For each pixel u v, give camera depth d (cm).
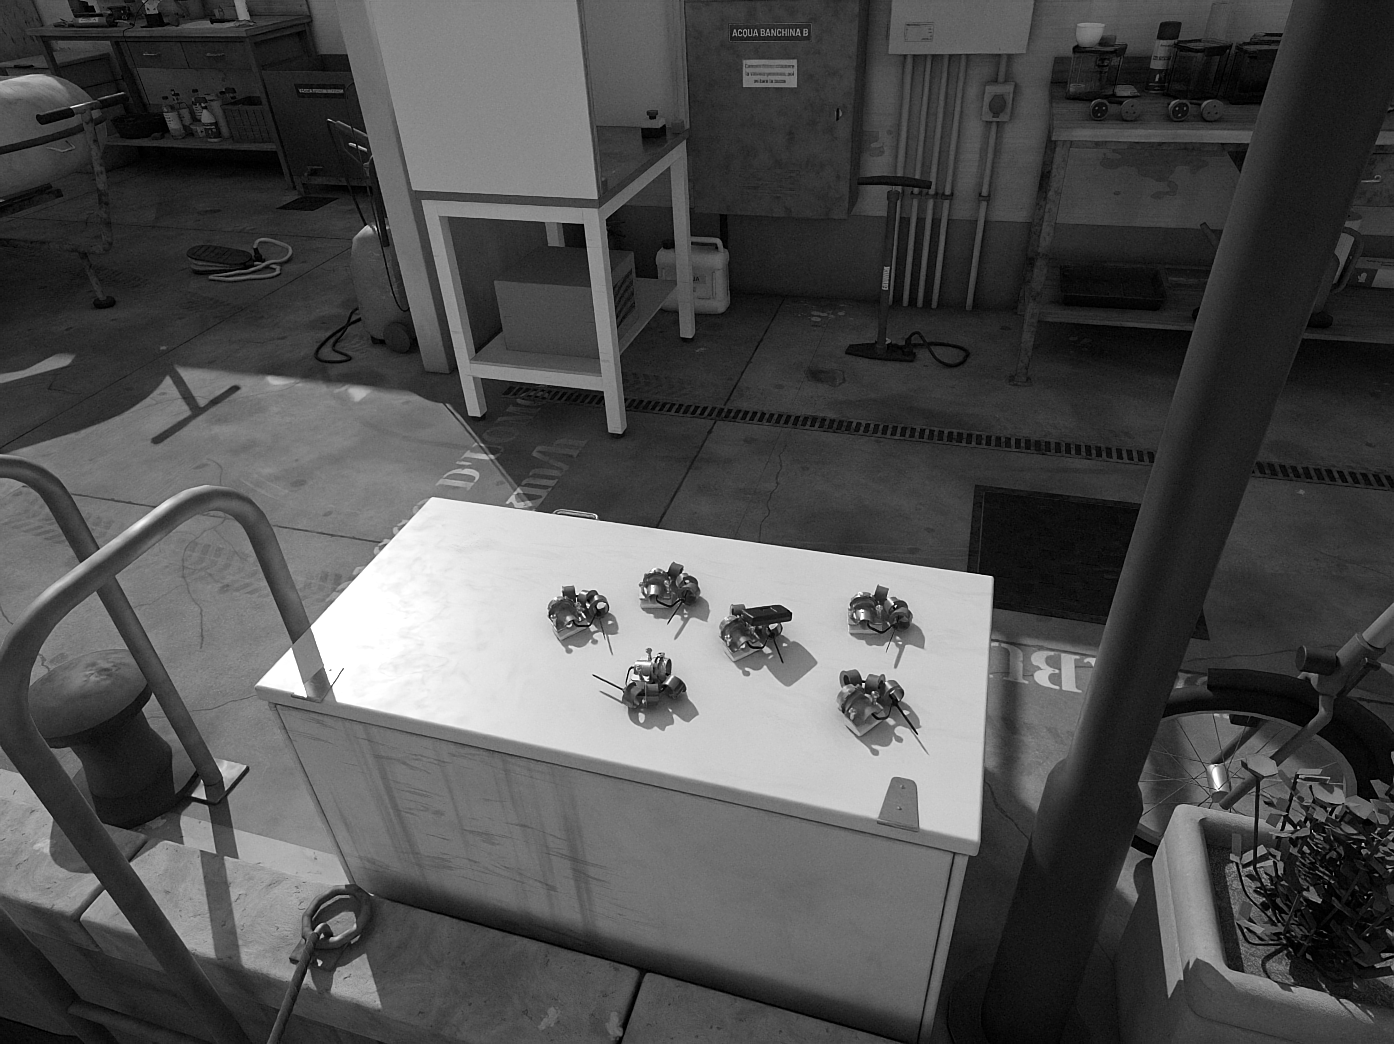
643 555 160.5
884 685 128.5
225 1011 147.1
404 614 150.5
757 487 277.5
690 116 344.6
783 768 121.2
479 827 143.0
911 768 120.2
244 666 223.5
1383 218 321.6
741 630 139.1
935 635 140.6
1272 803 103.0
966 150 347.2
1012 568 240.1
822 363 344.4
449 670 139.3
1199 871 121.7
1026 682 207.2
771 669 136.2
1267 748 189.3
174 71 623.4
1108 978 152.4
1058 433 295.0
